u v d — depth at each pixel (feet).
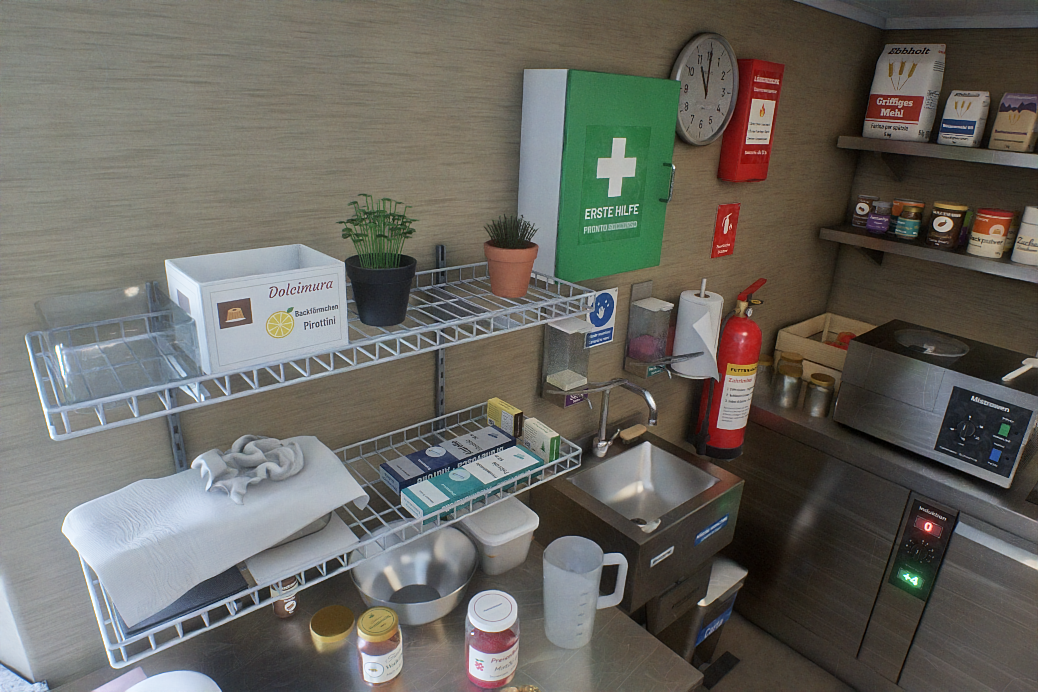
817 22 6.364
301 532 3.282
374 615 3.380
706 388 6.584
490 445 4.193
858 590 6.445
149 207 3.005
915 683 6.147
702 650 6.802
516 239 3.857
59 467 3.068
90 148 2.777
